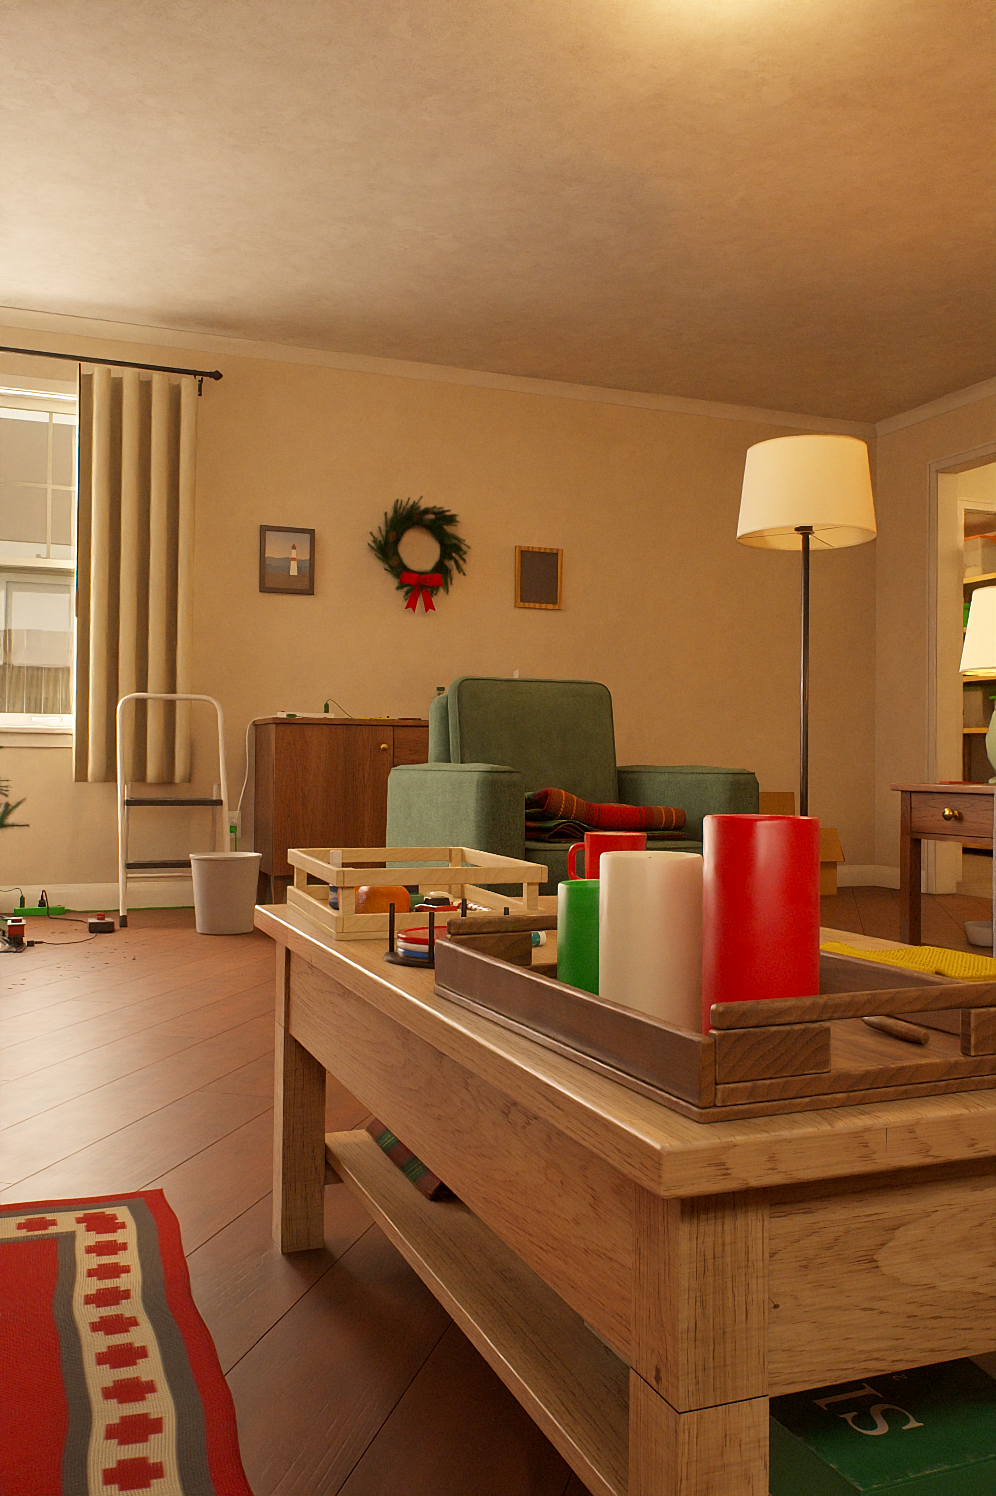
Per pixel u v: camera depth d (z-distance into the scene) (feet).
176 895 17.266
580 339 17.444
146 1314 4.515
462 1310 3.655
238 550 17.676
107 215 13.632
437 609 18.757
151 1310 4.549
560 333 17.210
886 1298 2.299
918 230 13.802
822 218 13.525
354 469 18.309
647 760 20.034
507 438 19.204
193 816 17.407
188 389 16.907
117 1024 9.566
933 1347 2.338
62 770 16.781
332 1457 3.631
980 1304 2.379
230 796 17.597
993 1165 2.394
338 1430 3.778
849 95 11.048
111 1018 9.786
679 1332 2.120
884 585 21.507
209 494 17.536
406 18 9.974
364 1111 7.244
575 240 14.157
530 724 11.867
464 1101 3.179
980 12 9.817
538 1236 2.729
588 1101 2.290
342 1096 7.565
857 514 11.414
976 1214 2.378
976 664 10.708
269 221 13.742
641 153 12.132
